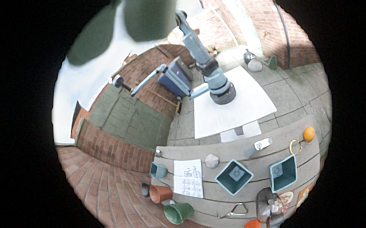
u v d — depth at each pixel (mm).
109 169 459
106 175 305
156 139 1495
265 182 133
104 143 656
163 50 2389
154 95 1729
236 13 685
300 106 385
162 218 153
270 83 857
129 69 1231
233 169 238
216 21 1381
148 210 187
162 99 1911
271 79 857
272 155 168
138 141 1175
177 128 1775
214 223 114
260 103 288
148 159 1208
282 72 697
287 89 599
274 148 174
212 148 344
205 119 456
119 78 277
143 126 1342
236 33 1620
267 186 118
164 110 1880
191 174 325
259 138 234
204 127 434
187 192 269
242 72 435
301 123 107
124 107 1093
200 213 179
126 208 114
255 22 463
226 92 381
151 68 1783
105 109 766
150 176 947
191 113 1727
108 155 650
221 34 1824
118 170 599
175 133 1737
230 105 394
